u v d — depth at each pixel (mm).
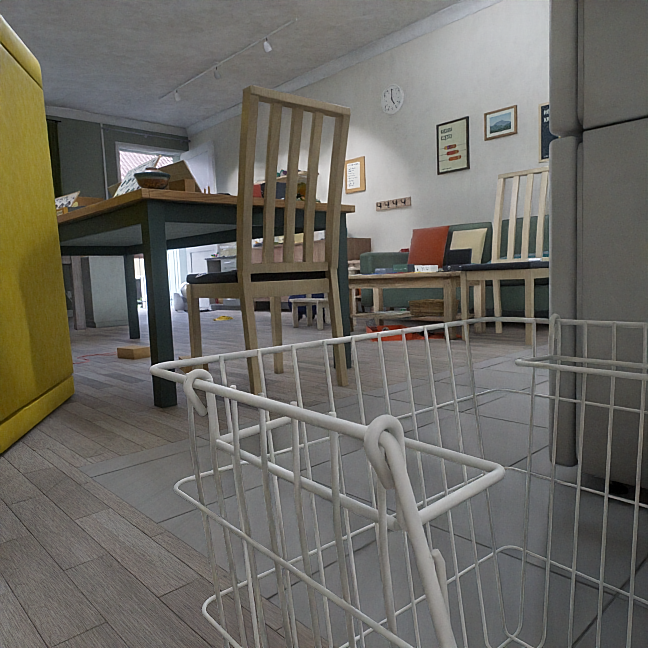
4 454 1414
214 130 7824
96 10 4576
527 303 2960
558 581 748
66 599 752
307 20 4912
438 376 2207
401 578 770
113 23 4818
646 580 742
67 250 3780
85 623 697
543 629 604
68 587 782
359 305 6016
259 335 4011
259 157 7108
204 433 1531
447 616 189
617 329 962
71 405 1954
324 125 6165
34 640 668
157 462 1304
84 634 676
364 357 2776
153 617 704
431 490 1073
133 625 690
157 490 1130
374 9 4757
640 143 907
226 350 3259
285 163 6733
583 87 965
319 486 254
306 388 2079
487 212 4778
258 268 1873
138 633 673
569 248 1010
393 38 5279
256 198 2045
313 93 6246
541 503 994
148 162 2603
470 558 816
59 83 6203
